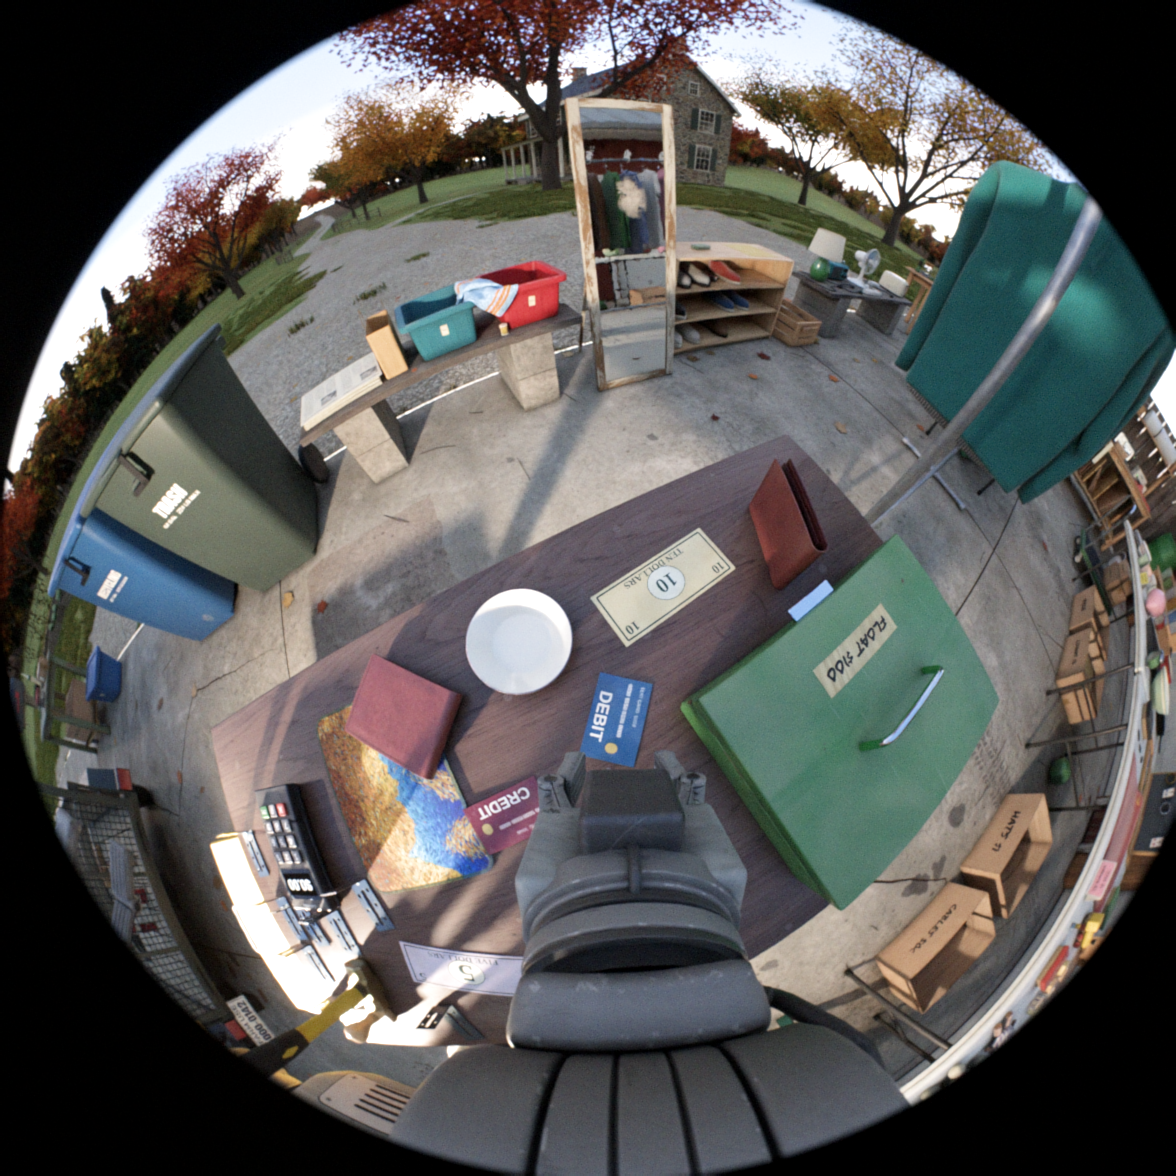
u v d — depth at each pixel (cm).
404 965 18.7
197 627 97.2
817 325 181.0
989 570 123.1
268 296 513.8
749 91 594.3
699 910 6.2
